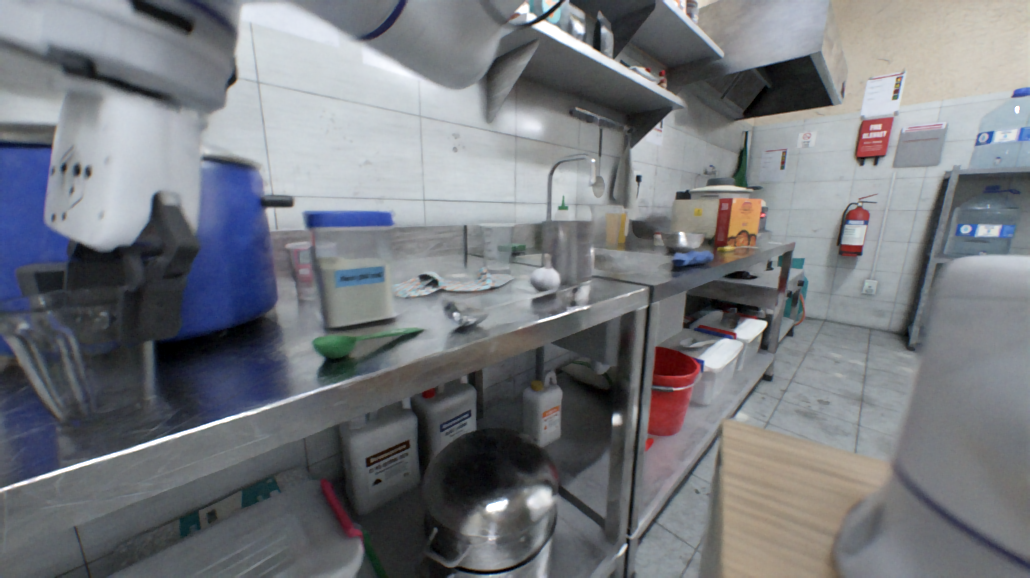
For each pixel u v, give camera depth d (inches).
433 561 28.22
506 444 31.94
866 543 12.01
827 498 15.22
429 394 40.92
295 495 22.24
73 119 8.95
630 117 71.13
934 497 9.63
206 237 14.54
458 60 12.68
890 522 11.00
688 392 48.04
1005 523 8.31
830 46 71.35
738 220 60.13
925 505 9.86
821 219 122.25
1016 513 8.11
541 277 24.74
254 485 31.85
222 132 29.52
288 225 33.81
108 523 28.32
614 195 70.76
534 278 24.97
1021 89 83.22
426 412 39.78
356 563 18.32
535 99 53.62
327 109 34.60
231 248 15.53
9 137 10.95
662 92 59.07
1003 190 87.20
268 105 31.36
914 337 97.61
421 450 42.09
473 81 14.28
